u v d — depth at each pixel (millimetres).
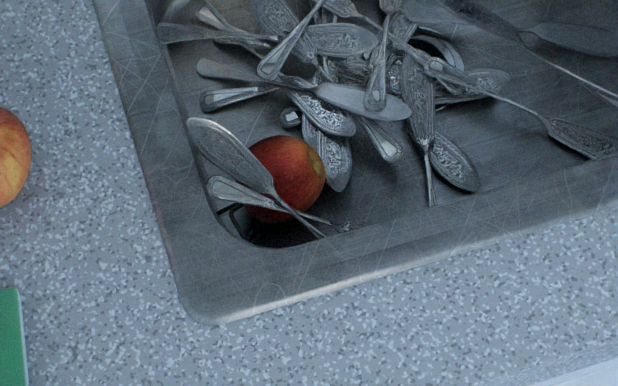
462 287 1032
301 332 1017
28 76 1109
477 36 1326
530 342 1013
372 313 1023
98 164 1076
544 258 1041
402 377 1002
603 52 1313
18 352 992
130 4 1135
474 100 1297
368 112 1242
